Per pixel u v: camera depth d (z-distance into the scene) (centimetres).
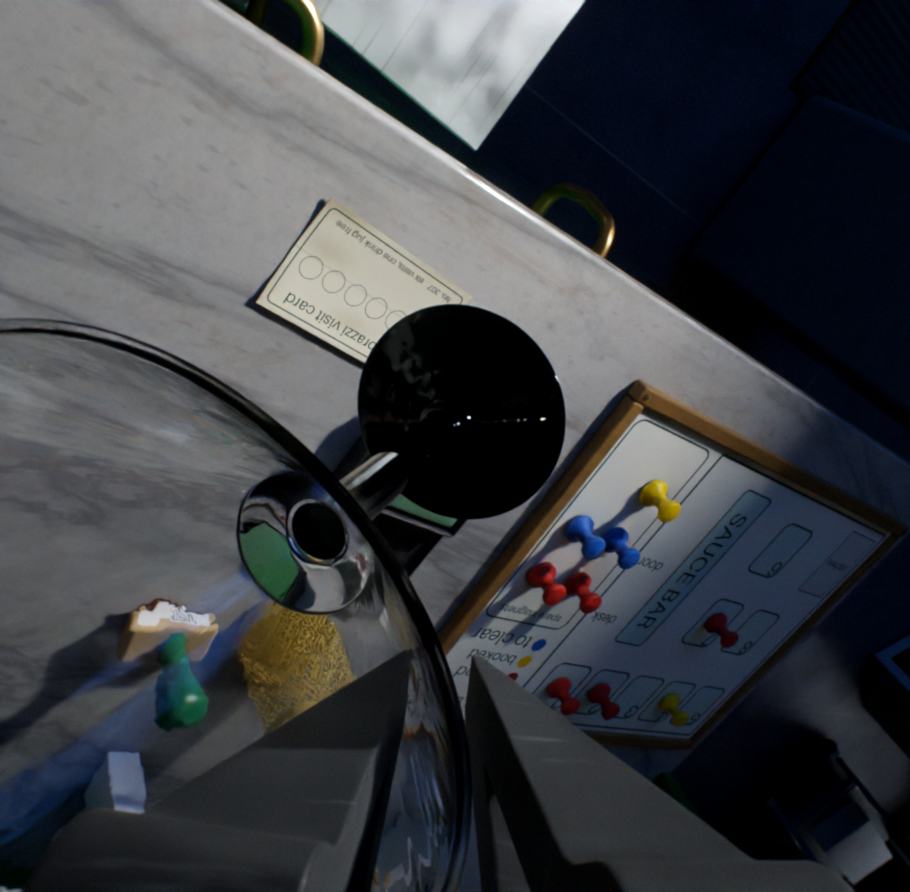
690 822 8.4
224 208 35.1
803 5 140.2
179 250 35.4
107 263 34.5
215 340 38.5
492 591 56.9
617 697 74.7
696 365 53.1
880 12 147.0
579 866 7.1
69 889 5.7
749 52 141.5
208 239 35.6
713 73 141.1
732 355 53.9
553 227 43.3
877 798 461.9
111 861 5.9
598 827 8.2
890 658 323.8
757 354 190.2
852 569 78.3
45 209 32.3
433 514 49.5
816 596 78.7
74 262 33.9
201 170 33.8
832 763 392.3
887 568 287.2
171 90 31.6
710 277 157.1
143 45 30.3
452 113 51.0
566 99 133.1
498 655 62.8
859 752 398.8
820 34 145.0
